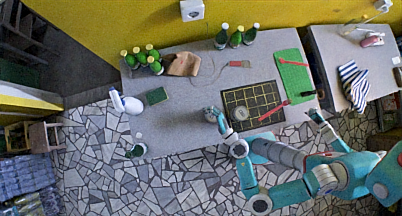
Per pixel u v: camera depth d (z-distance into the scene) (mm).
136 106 751
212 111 573
